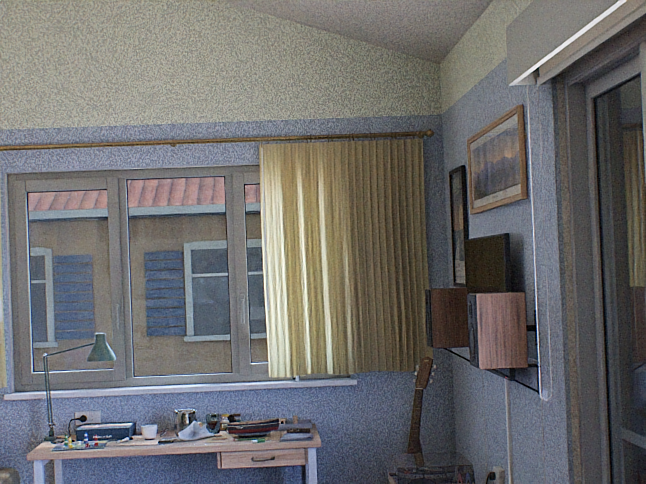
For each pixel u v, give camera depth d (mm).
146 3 6977
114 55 6964
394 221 6976
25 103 6937
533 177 4732
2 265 6912
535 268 4762
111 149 6952
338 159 6946
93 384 6995
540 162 4609
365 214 6965
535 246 4747
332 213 6944
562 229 4376
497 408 5671
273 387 6903
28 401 6900
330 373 6935
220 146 6978
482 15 5661
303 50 7010
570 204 4362
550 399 4597
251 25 7000
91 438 6600
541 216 4626
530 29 4081
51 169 6937
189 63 6982
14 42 6941
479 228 5958
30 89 6940
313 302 6944
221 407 6947
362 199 6945
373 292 6934
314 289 6939
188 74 6979
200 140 6912
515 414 5263
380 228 6968
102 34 6964
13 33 6943
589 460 4322
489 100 5573
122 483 6913
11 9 6945
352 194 6961
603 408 4269
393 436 6983
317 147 6941
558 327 4423
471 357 4779
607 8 3175
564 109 4386
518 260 5069
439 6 5749
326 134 7005
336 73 7015
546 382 4647
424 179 7023
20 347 6960
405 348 6932
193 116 6976
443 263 7017
